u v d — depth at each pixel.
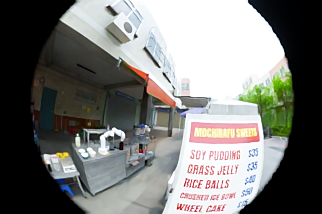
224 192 0.377
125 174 1.513
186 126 0.904
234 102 3.175
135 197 0.972
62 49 1.268
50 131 1.673
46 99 1.651
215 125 0.802
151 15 3.280
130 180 1.492
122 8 1.563
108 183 1.011
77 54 1.833
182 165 0.689
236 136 0.650
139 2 2.150
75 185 0.567
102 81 4.606
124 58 2.269
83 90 3.884
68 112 2.966
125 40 1.926
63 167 0.434
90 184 0.672
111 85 5.028
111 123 6.047
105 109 5.569
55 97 2.210
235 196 0.286
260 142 0.473
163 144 5.078
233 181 0.409
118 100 6.754
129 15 1.955
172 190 0.534
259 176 0.267
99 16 1.067
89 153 0.914
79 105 3.670
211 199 0.382
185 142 0.812
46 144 0.850
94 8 0.805
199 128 0.846
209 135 0.770
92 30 1.097
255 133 0.557
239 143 0.598
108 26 1.337
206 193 0.444
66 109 2.849
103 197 0.694
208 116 0.883
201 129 0.833
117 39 1.865
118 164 1.385
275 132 3.174
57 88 2.248
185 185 0.560
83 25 0.832
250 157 0.459
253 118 0.648
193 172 0.617
